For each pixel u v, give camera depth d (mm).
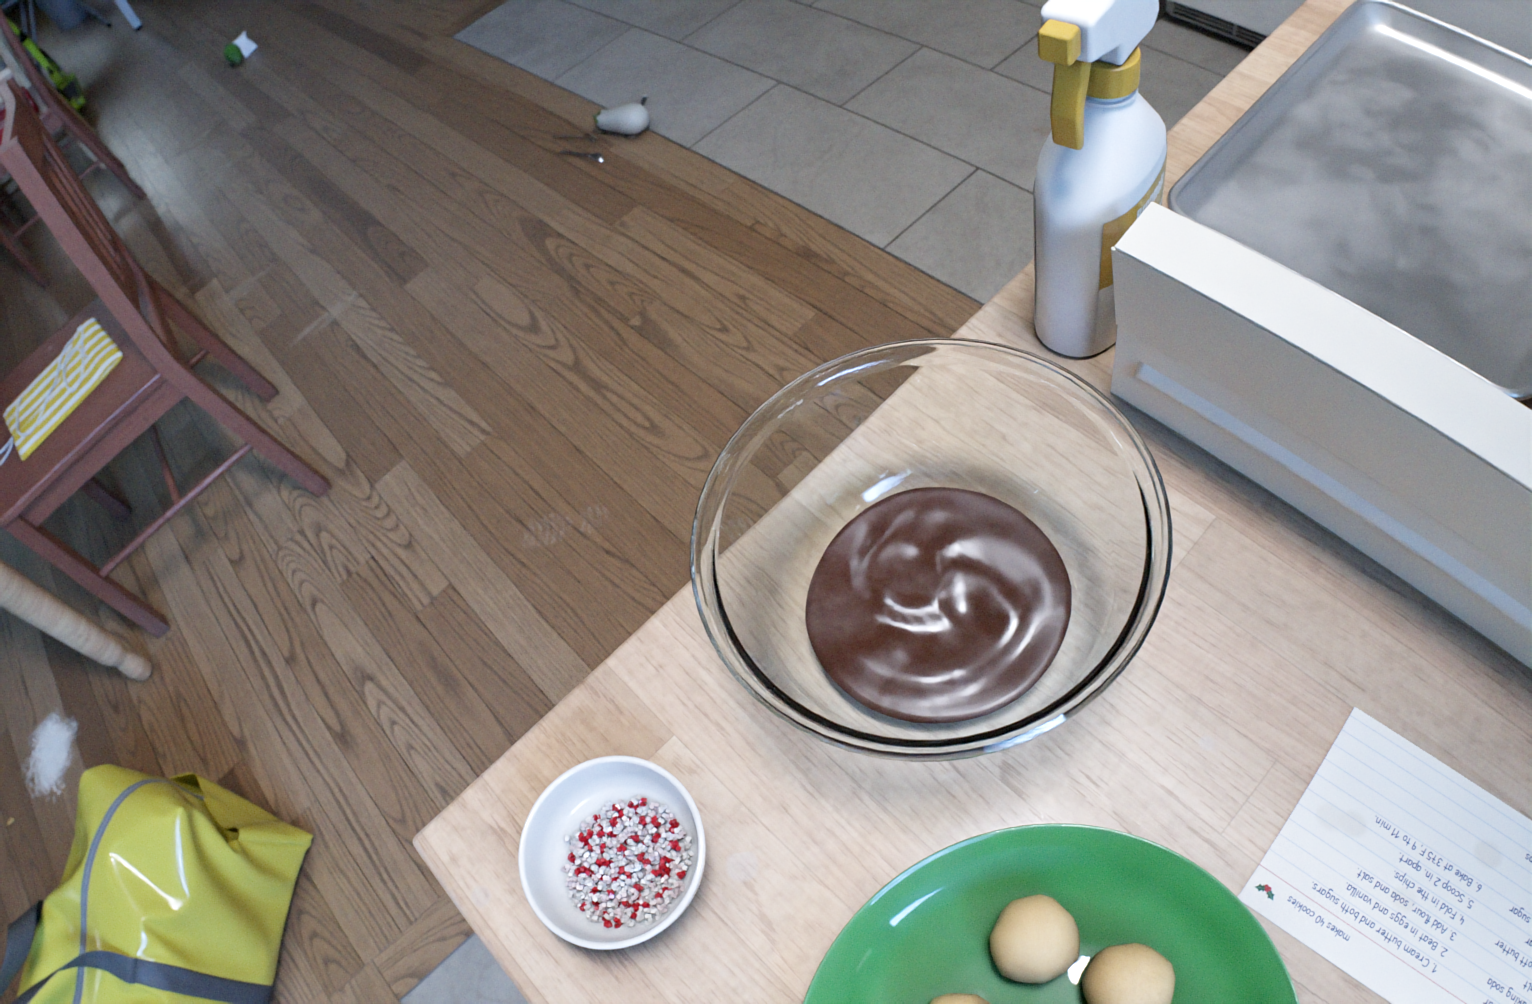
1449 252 490
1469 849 331
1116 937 348
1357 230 513
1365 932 327
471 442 1815
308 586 1718
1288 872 349
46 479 1395
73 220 1225
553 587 1598
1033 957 328
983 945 359
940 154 1969
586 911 394
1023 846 367
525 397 1846
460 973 1274
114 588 1606
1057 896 360
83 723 1666
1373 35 606
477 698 1515
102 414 1435
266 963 1261
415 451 1837
